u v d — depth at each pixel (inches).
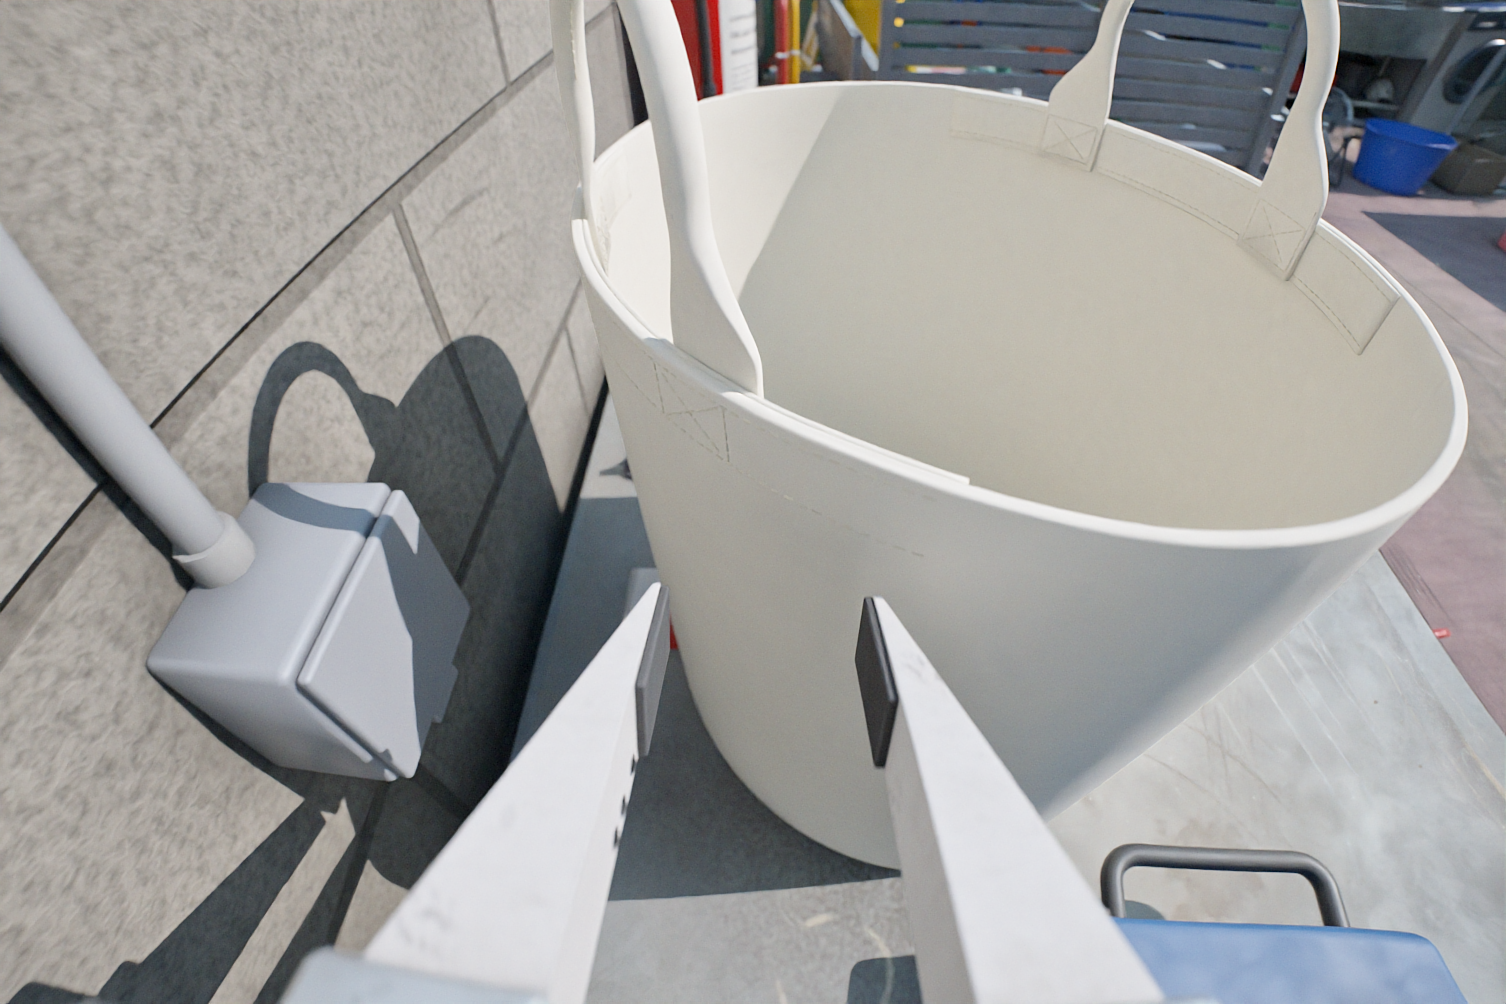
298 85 9.25
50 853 5.40
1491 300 92.49
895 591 6.04
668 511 8.82
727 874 13.87
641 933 13.07
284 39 8.80
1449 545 57.70
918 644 6.48
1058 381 14.77
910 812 3.72
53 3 5.34
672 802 15.11
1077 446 14.84
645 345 6.54
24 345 5.01
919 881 3.38
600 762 3.62
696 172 5.05
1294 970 8.68
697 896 13.57
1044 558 4.88
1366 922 11.30
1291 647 16.36
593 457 23.91
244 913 7.97
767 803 14.47
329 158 10.19
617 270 11.53
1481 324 87.25
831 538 6.04
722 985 12.26
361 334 11.40
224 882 7.70
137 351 6.81
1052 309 14.12
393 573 8.46
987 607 5.59
